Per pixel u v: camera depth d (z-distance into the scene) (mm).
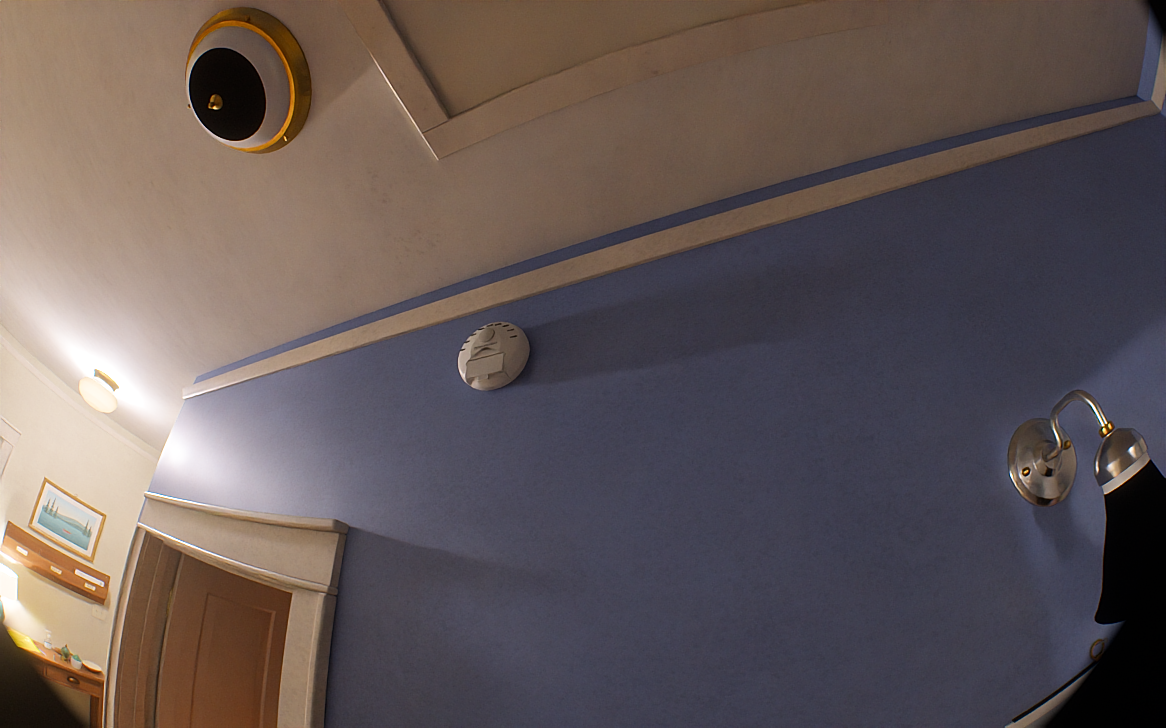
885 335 458
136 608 559
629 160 711
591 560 427
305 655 401
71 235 722
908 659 208
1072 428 239
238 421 915
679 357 577
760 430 458
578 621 379
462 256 863
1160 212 233
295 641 421
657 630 344
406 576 482
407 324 861
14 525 754
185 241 790
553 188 751
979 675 149
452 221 798
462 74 592
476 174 725
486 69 588
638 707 286
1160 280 204
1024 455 261
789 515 376
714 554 381
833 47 536
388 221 791
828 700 219
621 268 741
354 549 538
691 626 335
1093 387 241
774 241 647
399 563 500
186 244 797
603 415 561
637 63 571
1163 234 218
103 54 421
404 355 817
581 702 307
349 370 859
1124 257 275
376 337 882
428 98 602
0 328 1065
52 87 413
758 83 598
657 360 588
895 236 546
